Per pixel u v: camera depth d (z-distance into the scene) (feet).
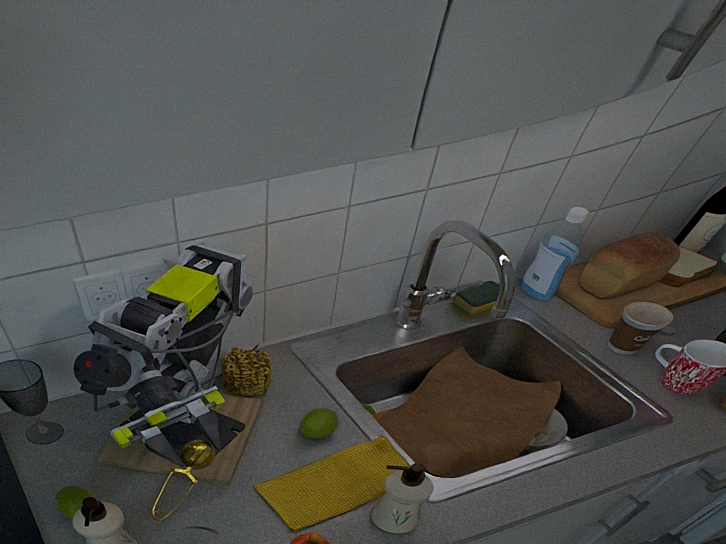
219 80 1.698
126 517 3.313
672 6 2.138
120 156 1.764
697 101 3.915
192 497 3.397
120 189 1.845
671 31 2.176
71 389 3.861
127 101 1.653
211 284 2.873
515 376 4.621
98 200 1.848
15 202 1.760
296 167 2.009
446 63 1.922
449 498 3.388
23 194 1.750
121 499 3.388
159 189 1.892
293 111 1.848
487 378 4.511
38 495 3.403
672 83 3.718
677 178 4.421
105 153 1.741
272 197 3.244
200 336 3.159
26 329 3.354
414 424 4.111
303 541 3.001
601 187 4.176
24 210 1.789
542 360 4.341
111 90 1.618
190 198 3.068
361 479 3.456
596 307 4.345
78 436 3.674
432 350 4.363
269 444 3.641
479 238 3.356
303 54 1.732
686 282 4.518
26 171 1.702
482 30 1.896
